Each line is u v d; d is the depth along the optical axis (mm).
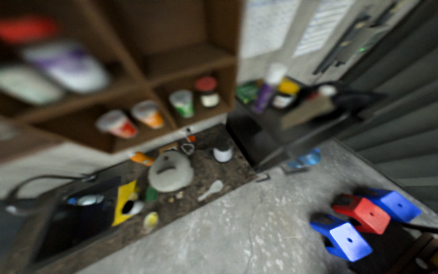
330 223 1100
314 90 529
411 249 880
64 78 224
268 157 565
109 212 814
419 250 873
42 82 234
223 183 717
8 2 239
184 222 1219
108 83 289
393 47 939
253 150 680
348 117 494
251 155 742
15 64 211
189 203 666
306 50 736
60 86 262
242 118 646
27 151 299
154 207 671
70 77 225
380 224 932
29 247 610
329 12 579
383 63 1017
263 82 409
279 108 552
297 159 420
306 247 1018
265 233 1102
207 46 408
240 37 271
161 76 283
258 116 532
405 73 940
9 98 231
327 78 1233
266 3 434
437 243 886
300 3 488
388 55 975
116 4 296
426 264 830
